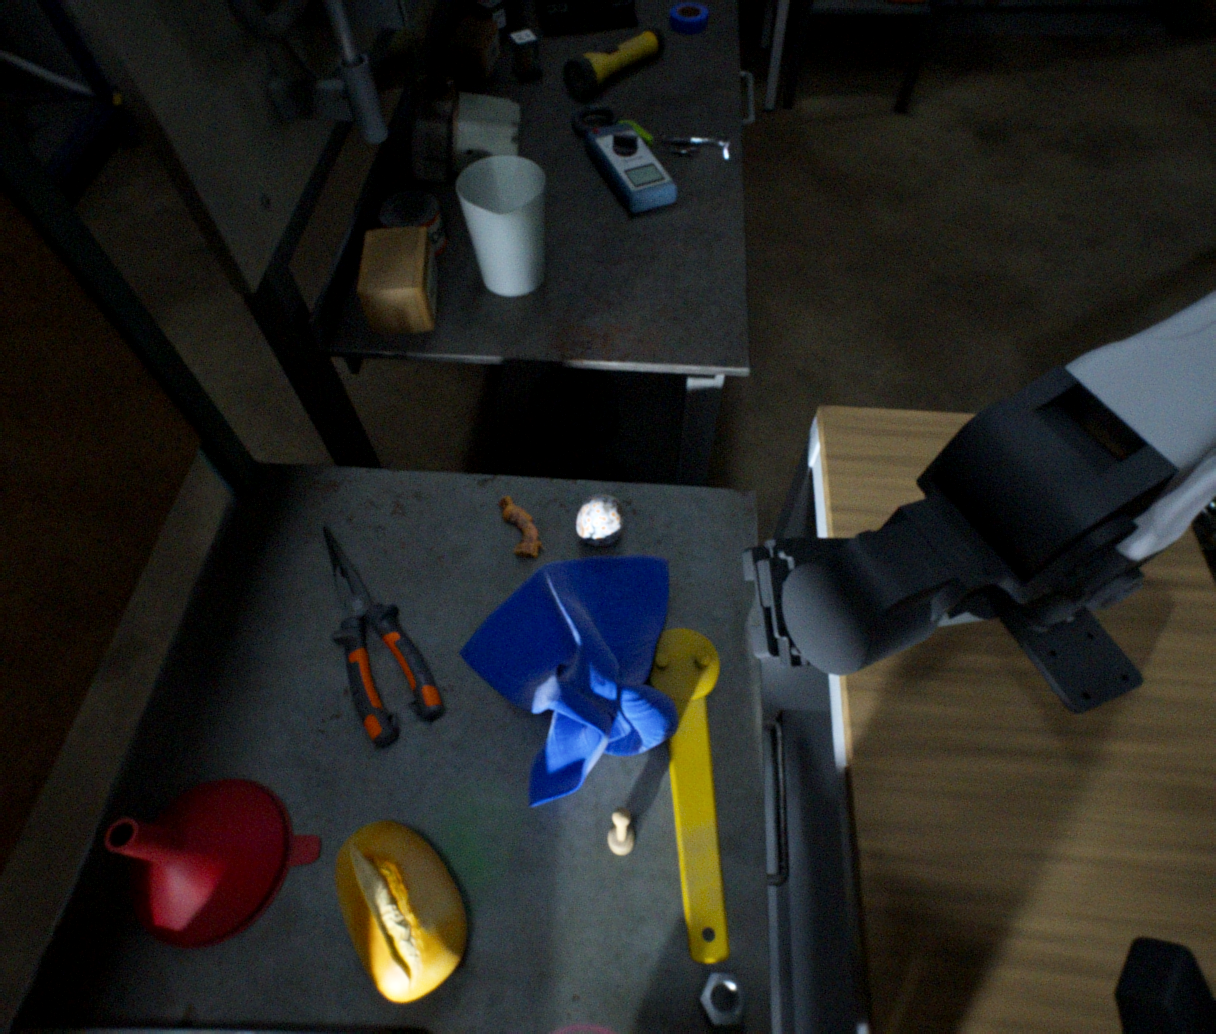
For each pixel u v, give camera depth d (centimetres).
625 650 66.1
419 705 62.4
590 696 58.7
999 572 34.5
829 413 76.3
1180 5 268.3
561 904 56.3
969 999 49.8
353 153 244.6
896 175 233.1
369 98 66.0
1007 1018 49.2
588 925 55.5
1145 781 56.9
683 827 57.7
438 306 82.1
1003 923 52.0
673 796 59.3
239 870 54.6
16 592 48.4
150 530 61.2
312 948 55.0
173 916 53.3
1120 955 51.0
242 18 55.0
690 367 76.9
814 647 36.5
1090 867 53.8
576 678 59.9
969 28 278.9
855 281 207.7
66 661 53.0
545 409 144.4
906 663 62.2
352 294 83.5
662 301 81.9
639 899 56.4
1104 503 30.4
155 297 209.7
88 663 55.1
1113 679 60.1
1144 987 16.3
